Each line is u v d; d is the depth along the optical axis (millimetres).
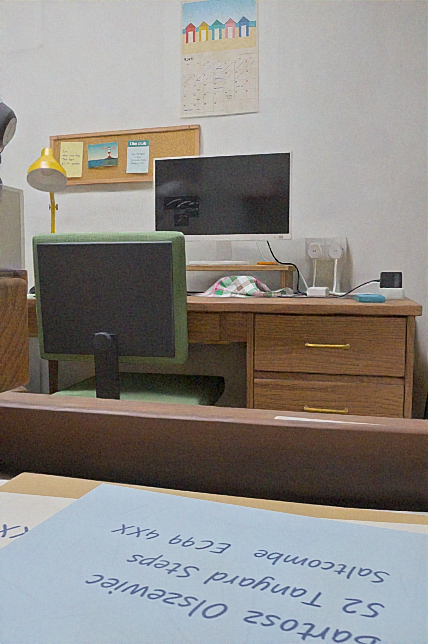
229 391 2092
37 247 1383
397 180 1872
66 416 235
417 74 1826
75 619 121
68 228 2213
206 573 141
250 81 1971
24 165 2243
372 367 1339
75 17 2132
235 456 219
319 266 1966
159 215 1926
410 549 153
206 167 1868
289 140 1956
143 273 1340
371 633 117
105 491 195
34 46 2188
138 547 155
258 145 1986
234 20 1967
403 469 204
